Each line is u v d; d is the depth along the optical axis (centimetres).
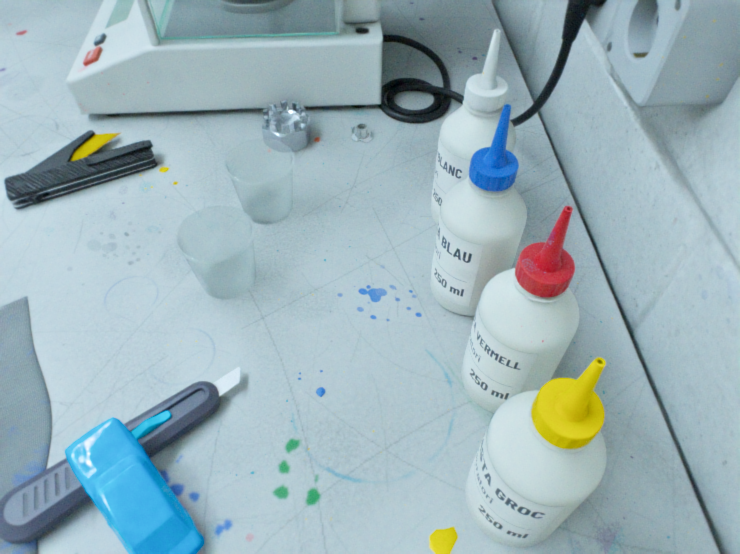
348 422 40.5
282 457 38.9
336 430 40.1
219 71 58.1
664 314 44.3
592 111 55.1
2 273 48.8
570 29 43.0
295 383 42.4
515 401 30.3
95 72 57.4
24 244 50.8
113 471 34.0
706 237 39.0
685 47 33.0
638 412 41.1
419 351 44.1
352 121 62.3
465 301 44.4
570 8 41.9
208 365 43.3
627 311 50.2
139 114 62.9
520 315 33.1
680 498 37.3
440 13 77.4
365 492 37.4
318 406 41.2
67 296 47.3
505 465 28.6
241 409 41.0
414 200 54.6
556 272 31.3
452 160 45.5
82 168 54.9
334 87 60.5
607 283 48.5
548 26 65.3
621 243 50.7
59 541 35.5
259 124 61.9
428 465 38.6
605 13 40.3
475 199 38.3
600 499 37.2
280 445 39.4
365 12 57.3
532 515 29.8
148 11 53.1
